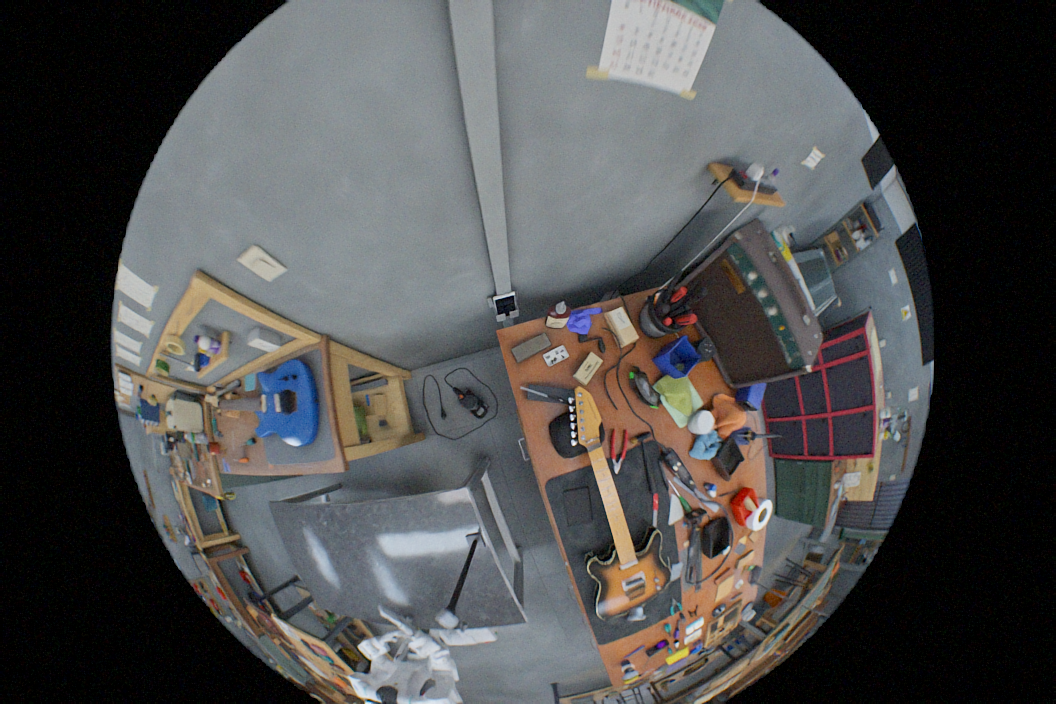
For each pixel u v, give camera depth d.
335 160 0.260
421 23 0.109
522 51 0.190
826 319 1.712
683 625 0.502
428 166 0.356
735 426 0.689
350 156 0.269
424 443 1.480
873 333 0.441
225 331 0.427
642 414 0.809
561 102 0.291
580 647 0.983
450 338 1.243
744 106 0.238
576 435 0.717
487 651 0.971
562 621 1.101
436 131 0.295
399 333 0.990
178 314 0.205
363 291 0.632
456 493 0.784
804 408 1.043
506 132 0.335
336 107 0.178
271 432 0.606
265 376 0.645
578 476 0.754
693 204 0.638
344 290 0.590
